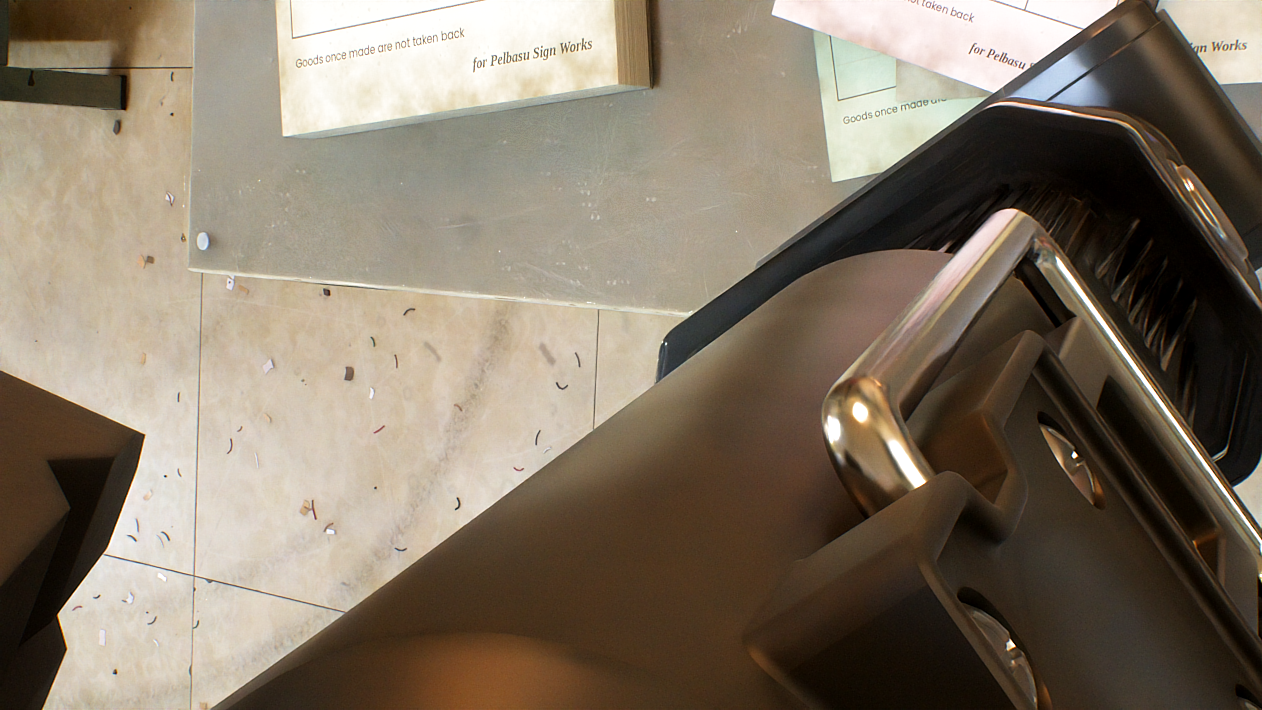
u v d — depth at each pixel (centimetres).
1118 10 33.5
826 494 7.6
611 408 194.7
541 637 5.7
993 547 6.7
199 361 233.7
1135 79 33.1
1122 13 33.4
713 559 6.6
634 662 5.7
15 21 254.1
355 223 93.2
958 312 8.8
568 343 197.8
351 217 93.4
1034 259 11.9
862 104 75.0
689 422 8.3
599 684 5.6
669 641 5.9
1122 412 11.5
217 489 232.4
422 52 86.4
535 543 6.7
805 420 8.4
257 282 226.7
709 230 80.3
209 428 232.9
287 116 92.0
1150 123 33.2
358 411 217.1
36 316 253.5
